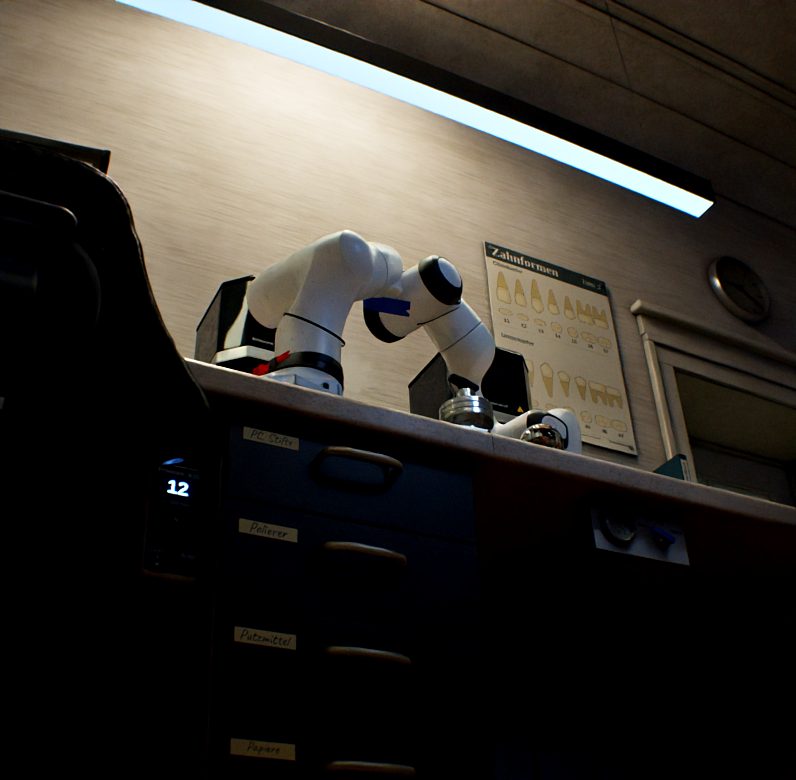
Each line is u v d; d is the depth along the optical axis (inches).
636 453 124.15
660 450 127.34
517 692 99.06
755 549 73.01
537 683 98.80
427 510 56.18
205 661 47.50
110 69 116.28
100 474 60.11
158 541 49.11
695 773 84.02
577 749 91.49
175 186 111.70
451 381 77.54
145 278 46.52
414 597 52.90
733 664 83.29
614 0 142.06
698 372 138.37
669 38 147.93
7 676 42.29
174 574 48.69
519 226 136.93
